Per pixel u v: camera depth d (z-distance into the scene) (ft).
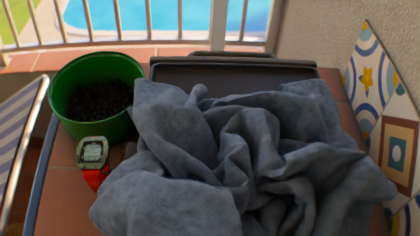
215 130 1.308
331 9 2.178
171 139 1.213
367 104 1.692
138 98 1.385
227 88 1.606
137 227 0.802
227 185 1.124
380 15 1.511
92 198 1.474
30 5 3.235
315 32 2.542
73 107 1.743
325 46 2.350
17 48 3.679
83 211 1.428
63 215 1.405
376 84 1.582
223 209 0.841
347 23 1.940
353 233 1.106
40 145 4.995
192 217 0.823
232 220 0.826
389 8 1.409
